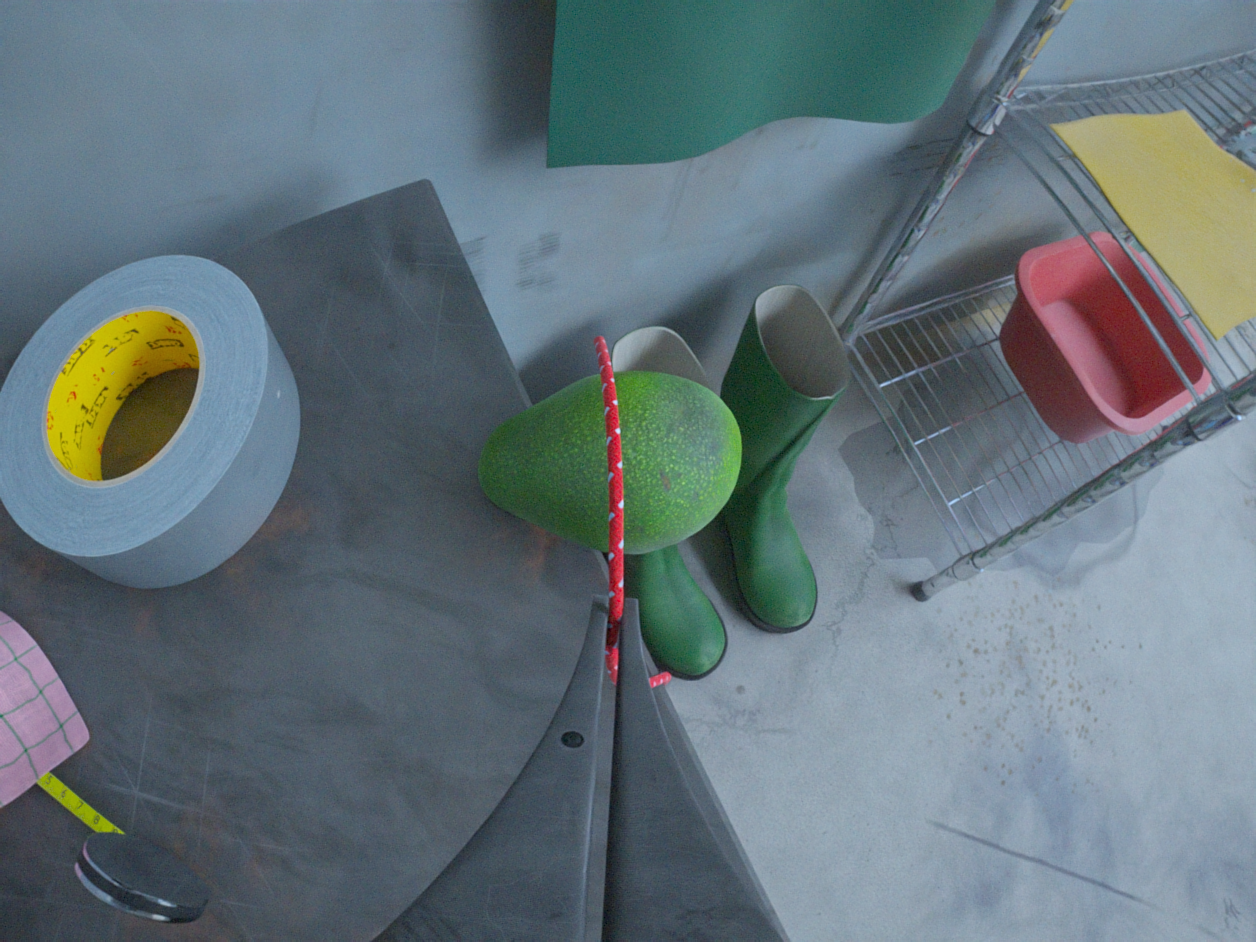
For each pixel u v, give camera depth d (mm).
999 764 915
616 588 182
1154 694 974
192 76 285
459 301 322
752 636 954
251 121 330
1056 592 1023
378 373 305
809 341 753
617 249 610
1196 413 476
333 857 232
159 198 339
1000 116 558
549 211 527
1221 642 1022
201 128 315
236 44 283
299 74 319
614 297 680
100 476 271
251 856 227
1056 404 894
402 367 307
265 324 256
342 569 273
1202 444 1179
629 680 164
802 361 782
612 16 323
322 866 230
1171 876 865
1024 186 809
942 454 1087
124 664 246
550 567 282
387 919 226
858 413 1097
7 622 238
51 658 241
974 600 1004
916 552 1022
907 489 1058
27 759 221
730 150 545
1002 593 1013
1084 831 883
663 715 266
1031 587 1021
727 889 116
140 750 235
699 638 891
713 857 122
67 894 210
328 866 231
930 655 967
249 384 245
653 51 349
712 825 252
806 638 960
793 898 829
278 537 274
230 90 305
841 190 665
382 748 250
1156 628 1019
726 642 922
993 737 930
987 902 838
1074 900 843
